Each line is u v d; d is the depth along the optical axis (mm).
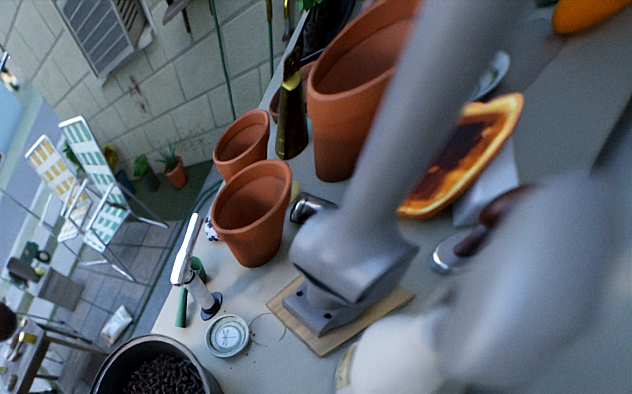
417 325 120
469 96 103
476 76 96
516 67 262
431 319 115
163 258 1775
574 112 228
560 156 226
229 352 376
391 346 146
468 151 222
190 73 1259
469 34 87
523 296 73
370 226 166
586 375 156
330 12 409
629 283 159
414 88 104
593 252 67
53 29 1377
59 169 1817
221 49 1045
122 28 1157
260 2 916
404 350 135
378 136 127
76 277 2650
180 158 1717
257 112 356
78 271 2657
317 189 368
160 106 1514
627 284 160
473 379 92
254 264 388
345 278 199
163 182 2044
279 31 964
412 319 147
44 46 1502
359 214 162
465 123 222
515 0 79
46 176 1958
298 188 383
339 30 388
